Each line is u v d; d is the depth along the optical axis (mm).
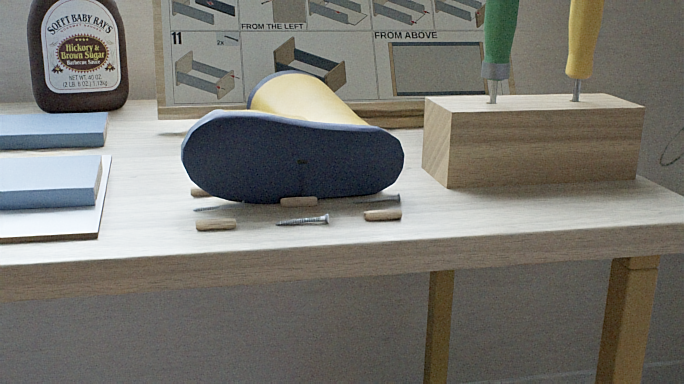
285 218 611
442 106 698
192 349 1276
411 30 958
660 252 628
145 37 1112
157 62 885
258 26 917
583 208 652
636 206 660
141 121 927
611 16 1265
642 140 1348
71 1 912
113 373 1257
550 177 716
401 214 613
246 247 551
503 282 1372
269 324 1294
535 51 1253
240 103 896
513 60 1250
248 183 627
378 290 1321
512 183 709
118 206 630
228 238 567
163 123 920
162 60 886
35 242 551
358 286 1310
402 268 579
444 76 956
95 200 614
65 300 1203
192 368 1286
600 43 1275
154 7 896
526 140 699
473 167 695
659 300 1462
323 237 573
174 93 882
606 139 717
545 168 712
